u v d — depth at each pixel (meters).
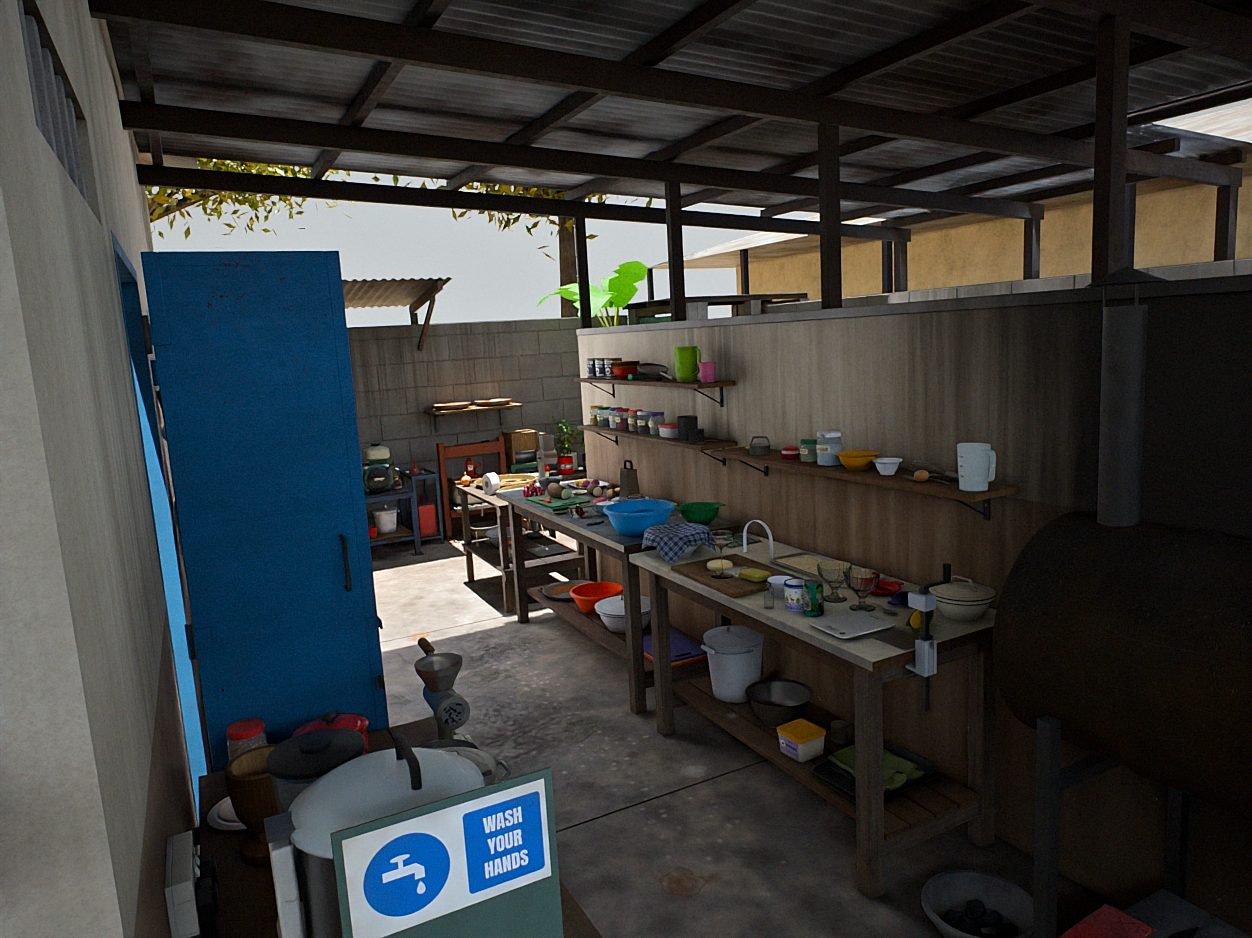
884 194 4.972
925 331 2.906
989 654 2.737
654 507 4.108
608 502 4.483
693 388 3.903
